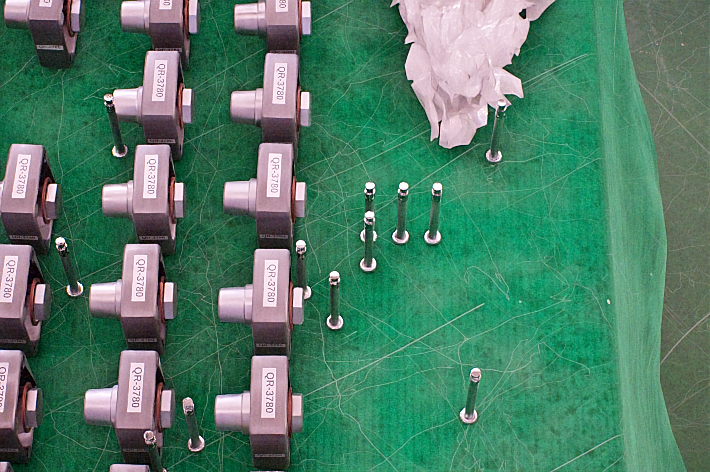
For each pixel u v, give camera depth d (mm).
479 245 1051
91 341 1018
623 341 1054
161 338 1019
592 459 983
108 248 1049
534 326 1025
